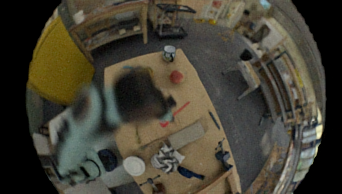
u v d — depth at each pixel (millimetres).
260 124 1501
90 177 157
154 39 1638
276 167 1220
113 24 1663
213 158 407
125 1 667
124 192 624
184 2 1834
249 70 1230
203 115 482
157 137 395
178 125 436
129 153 335
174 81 458
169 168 319
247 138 1331
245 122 1441
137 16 1848
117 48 1375
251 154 1227
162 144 388
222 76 1673
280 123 1975
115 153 423
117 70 459
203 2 1900
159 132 405
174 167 327
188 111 472
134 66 492
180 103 477
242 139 1299
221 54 1980
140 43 1523
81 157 54
